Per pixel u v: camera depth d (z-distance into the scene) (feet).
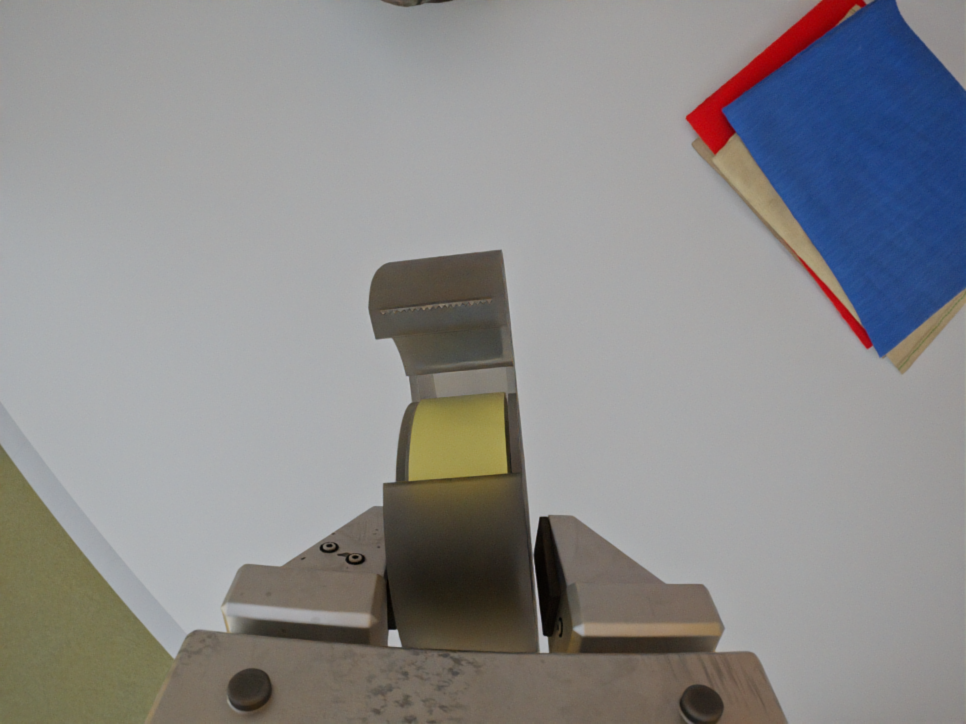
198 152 1.305
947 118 1.051
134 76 1.313
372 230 1.268
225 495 1.353
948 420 1.144
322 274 1.288
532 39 1.199
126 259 1.345
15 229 1.382
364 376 1.291
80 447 1.397
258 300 1.310
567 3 1.184
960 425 1.141
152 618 1.417
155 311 1.344
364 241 1.271
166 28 1.296
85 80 1.331
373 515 0.408
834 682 1.210
